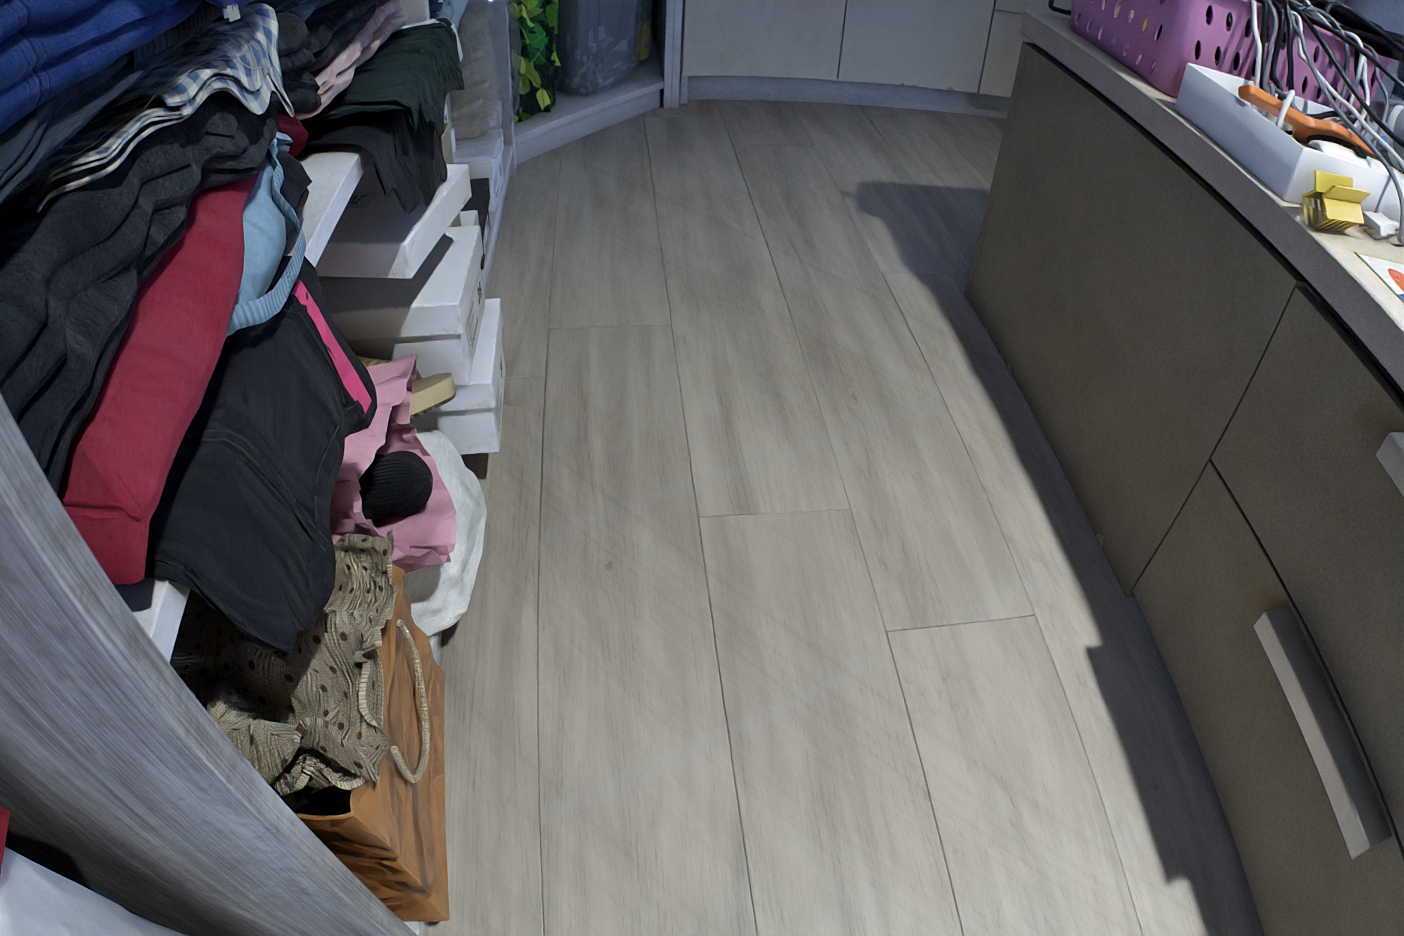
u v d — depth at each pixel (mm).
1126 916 647
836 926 653
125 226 258
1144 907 652
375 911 415
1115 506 928
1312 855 553
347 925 414
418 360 815
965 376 1179
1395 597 486
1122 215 851
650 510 974
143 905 405
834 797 740
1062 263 1005
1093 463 975
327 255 660
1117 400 909
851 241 1428
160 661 230
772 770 758
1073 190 951
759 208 1495
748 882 681
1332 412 557
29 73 184
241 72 315
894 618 884
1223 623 721
